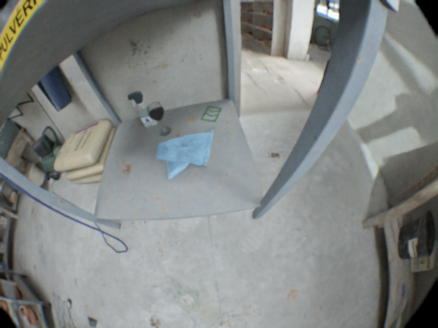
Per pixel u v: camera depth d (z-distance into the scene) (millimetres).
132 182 688
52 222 795
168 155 743
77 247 684
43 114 705
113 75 712
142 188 663
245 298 507
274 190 391
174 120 903
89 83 645
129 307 477
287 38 1653
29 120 659
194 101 1007
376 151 741
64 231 752
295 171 261
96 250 686
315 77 1542
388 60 341
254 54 2065
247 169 656
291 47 1716
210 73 836
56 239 700
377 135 706
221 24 574
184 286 575
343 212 646
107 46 544
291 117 1132
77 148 743
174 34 596
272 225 709
